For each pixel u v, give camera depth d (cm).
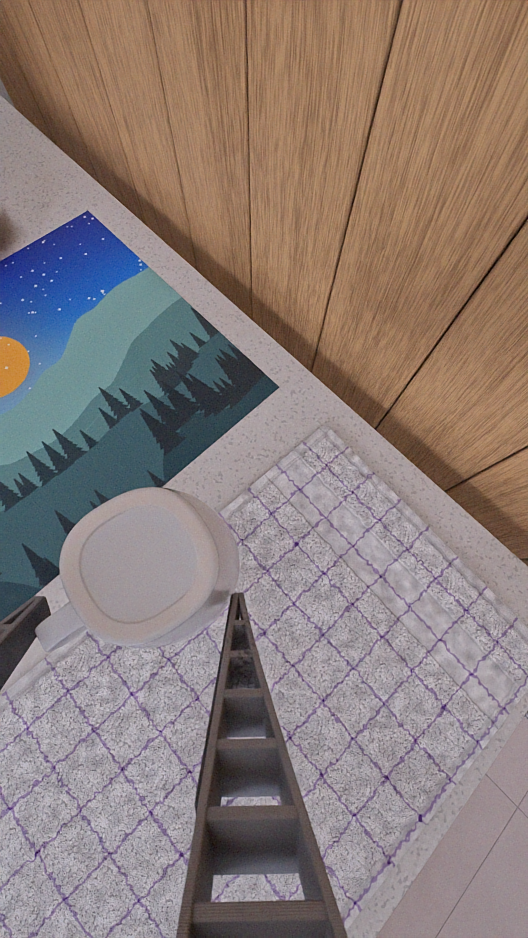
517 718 27.9
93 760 25.4
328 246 27.7
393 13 16.2
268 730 10.2
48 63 38.6
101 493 31.3
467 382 26.9
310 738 26.4
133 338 35.9
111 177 45.5
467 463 33.0
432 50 16.0
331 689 27.4
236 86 24.2
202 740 26.1
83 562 11.3
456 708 27.5
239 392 34.8
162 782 25.2
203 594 11.4
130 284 37.8
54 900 23.1
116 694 26.6
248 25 21.0
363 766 26.1
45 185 41.3
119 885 23.5
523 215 17.7
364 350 32.8
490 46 14.7
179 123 30.4
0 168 41.7
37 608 14.4
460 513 32.4
